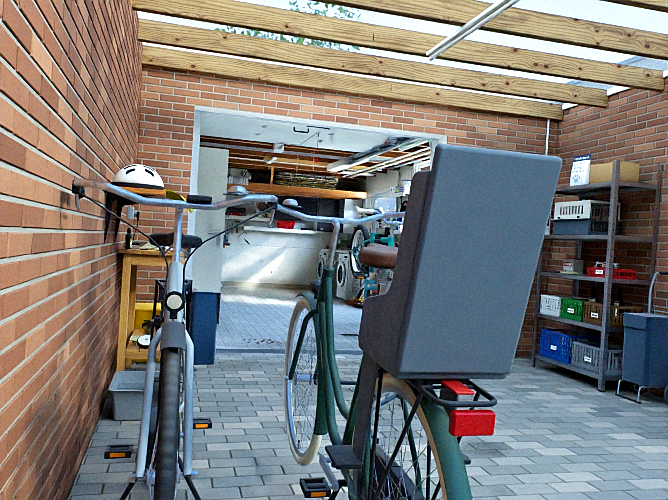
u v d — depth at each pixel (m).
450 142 5.692
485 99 5.708
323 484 1.716
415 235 1.113
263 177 12.354
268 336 6.191
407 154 8.387
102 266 2.879
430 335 1.165
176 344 1.287
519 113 5.808
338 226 2.135
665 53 3.984
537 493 2.552
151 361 1.557
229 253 12.210
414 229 1.119
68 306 1.992
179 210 1.755
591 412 3.963
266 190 11.756
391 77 4.817
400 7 3.486
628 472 2.885
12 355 1.286
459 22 3.590
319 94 5.336
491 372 1.229
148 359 1.561
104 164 2.751
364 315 1.372
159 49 4.911
